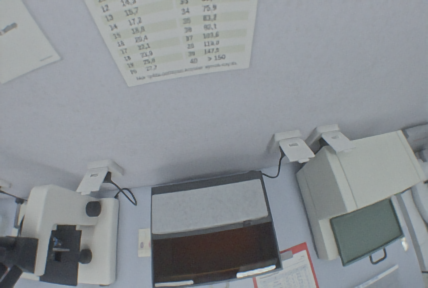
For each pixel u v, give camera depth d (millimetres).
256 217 362
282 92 322
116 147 398
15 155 350
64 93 239
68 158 406
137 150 425
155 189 456
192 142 431
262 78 286
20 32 144
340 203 389
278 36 222
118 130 345
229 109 344
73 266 357
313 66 273
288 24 208
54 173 468
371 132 561
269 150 507
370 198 369
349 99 366
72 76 219
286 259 501
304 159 381
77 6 149
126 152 425
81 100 260
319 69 280
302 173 582
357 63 272
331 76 297
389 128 561
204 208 376
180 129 377
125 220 595
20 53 164
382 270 447
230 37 215
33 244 275
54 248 375
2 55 155
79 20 162
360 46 240
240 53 238
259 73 276
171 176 608
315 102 361
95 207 504
